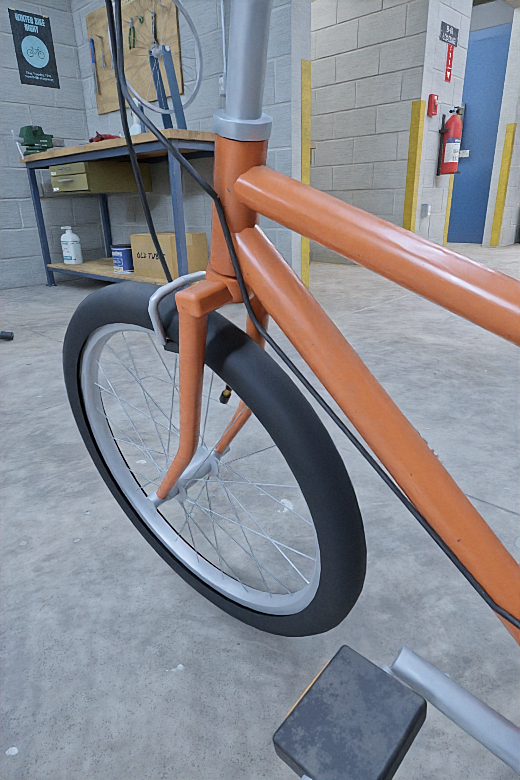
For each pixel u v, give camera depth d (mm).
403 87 3629
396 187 3884
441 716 578
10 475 1119
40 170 3567
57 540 899
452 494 347
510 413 1361
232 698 606
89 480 1090
